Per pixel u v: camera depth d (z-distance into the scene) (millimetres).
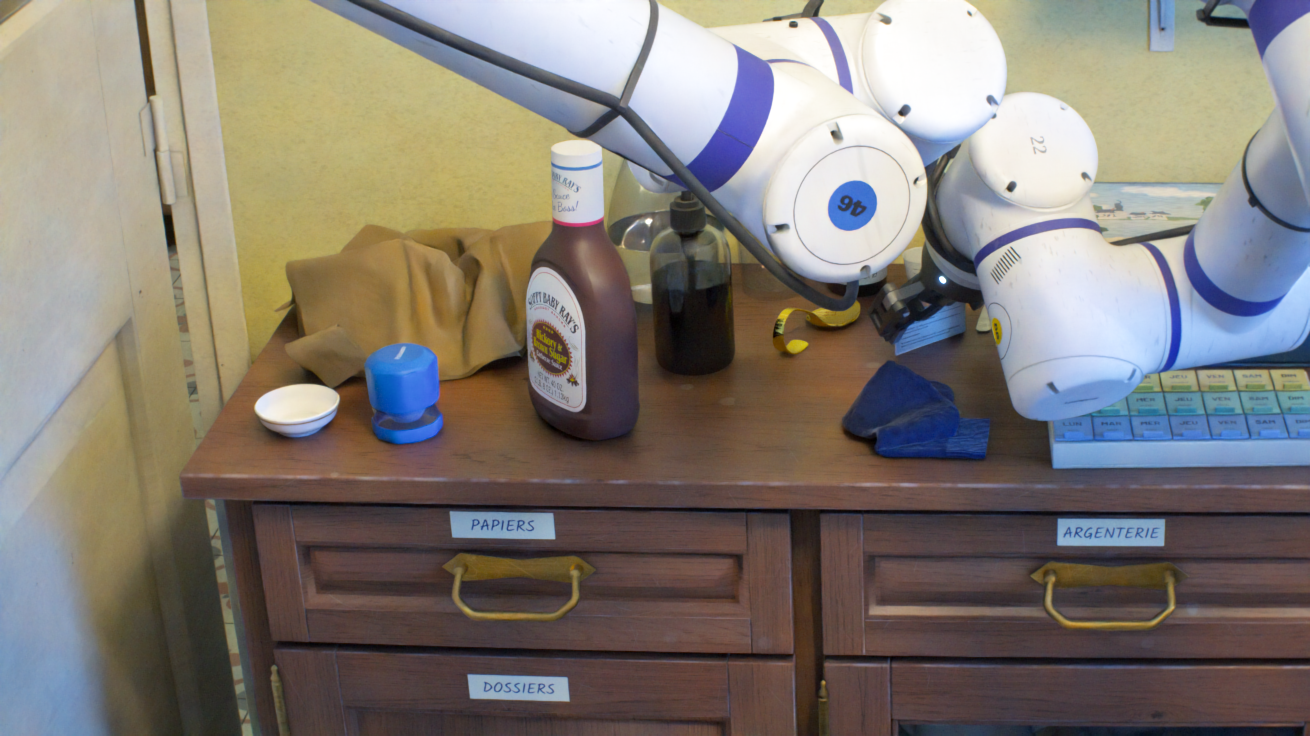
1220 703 1916
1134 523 1856
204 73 2263
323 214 2318
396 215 2309
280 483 1916
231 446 1968
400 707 2018
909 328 2058
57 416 2105
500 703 2003
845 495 1855
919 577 1904
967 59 1484
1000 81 1489
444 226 2308
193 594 2423
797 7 2170
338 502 1948
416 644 1989
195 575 2429
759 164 1325
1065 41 2151
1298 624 1876
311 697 2026
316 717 2034
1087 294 1733
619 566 1937
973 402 1970
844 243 1337
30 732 2013
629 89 1280
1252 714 1917
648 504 1881
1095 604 1900
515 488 1890
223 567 3595
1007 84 2175
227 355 2389
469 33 1249
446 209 2300
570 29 1264
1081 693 1928
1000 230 1762
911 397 1923
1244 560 1867
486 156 2271
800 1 2168
